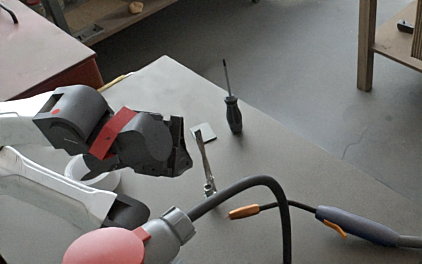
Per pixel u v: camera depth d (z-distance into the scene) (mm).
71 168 1048
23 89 1220
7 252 953
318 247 949
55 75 1264
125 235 527
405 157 2246
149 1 2741
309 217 1000
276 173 1088
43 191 796
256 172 1091
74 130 664
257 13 3186
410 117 2439
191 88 1311
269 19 3129
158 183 1074
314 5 3242
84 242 512
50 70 1275
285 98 2565
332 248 947
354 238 962
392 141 2321
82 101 680
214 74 2727
